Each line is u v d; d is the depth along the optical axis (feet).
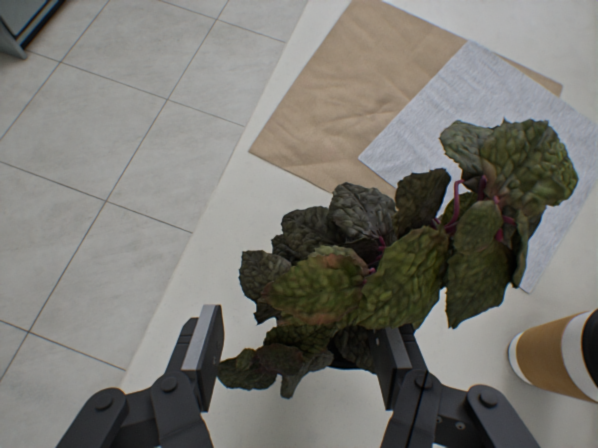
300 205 1.118
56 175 3.565
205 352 0.419
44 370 2.977
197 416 0.343
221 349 0.509
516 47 1.438
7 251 3.274
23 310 3.119
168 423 0.336
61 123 3.764
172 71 4.113
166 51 4.202
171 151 3.768
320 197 1.133
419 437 0.307
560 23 1.513
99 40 4.172
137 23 4.307
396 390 0.402
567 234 1.169
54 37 4.131
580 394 0.775
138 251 3.385
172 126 3.870
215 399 0.915
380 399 0.950
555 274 1.117
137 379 0.914
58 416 2.875
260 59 4.285
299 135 1.200
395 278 0.272
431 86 1.315
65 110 3.820
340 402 0.939
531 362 0.898
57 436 2.828
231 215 1.086
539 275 1.106
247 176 1.135
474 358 1.008
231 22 4.442
